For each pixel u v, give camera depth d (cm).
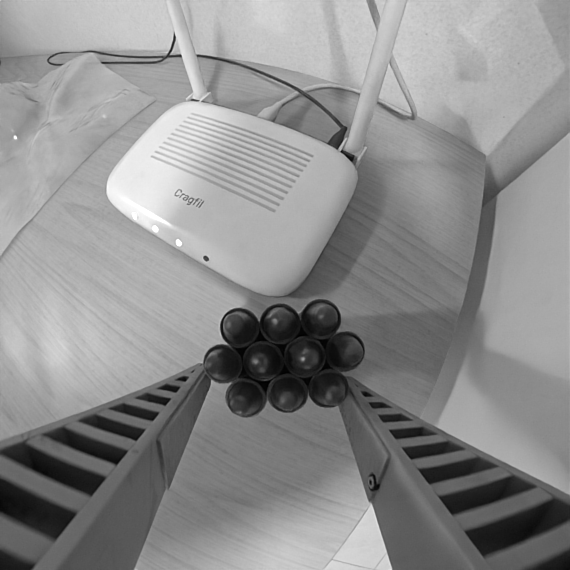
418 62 17.6
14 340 16.9
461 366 20.4
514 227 19.6
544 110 14.0
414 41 15.9
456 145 21.4
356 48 19.3
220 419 15.9
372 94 12.7
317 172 16.7
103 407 5.0
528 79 12.8
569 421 7.7
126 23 23.2
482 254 24.6
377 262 18.4
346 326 17.3
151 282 18.1
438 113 21.6
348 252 18.5
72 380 16.2
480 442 13.1
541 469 7.8
